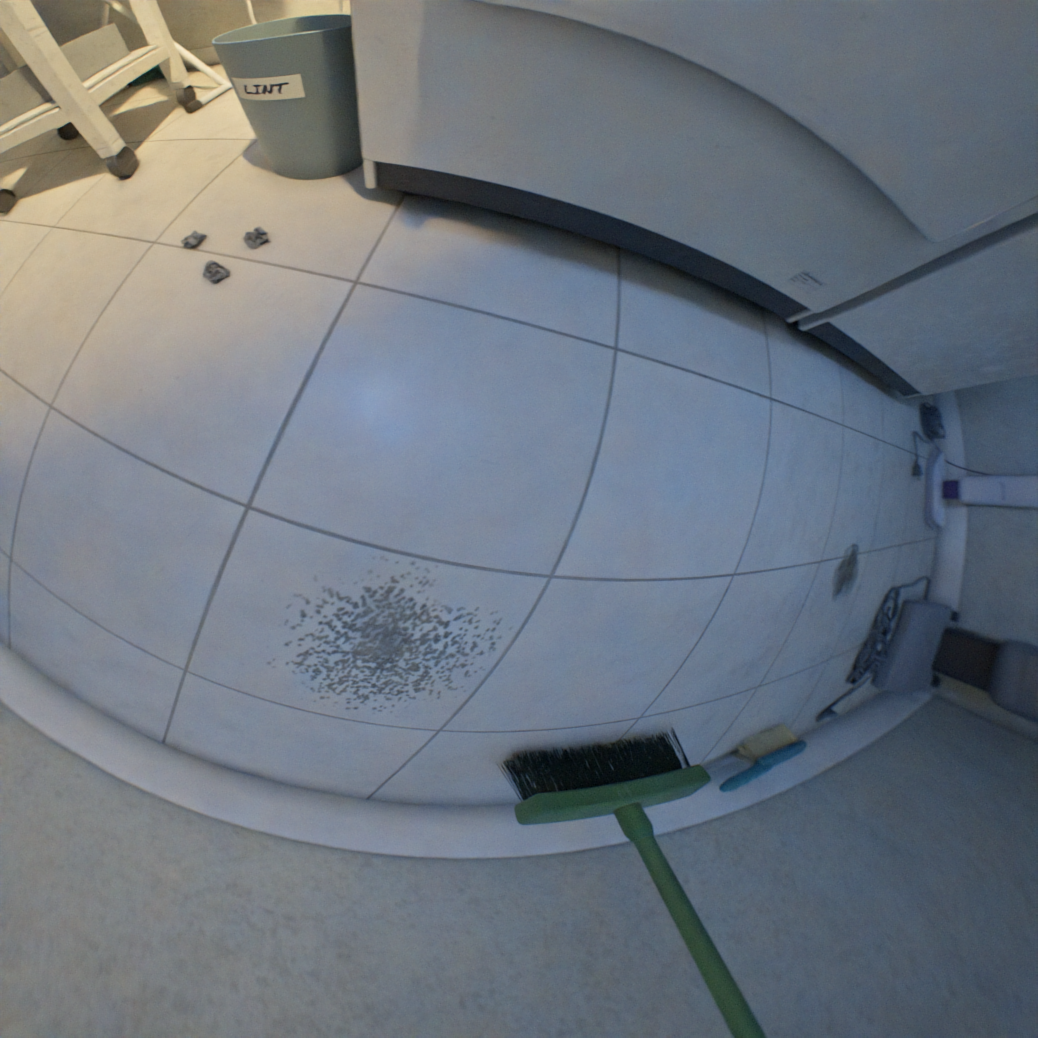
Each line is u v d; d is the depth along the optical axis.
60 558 0.232
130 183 0.468
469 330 0.345
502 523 0.267
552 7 0.100
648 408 0.306
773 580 0.183
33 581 0.209
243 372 0.329
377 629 0.223
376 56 0.197
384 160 0.329
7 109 0.267
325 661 0.204
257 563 0.252
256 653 0.204
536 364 0.329
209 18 0.551
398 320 0.350
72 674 0.141
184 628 0.212
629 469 0.281
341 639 0.217
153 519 0.265
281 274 0.375
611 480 0.278
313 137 0.357
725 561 0.217
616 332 0.342
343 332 0.345
